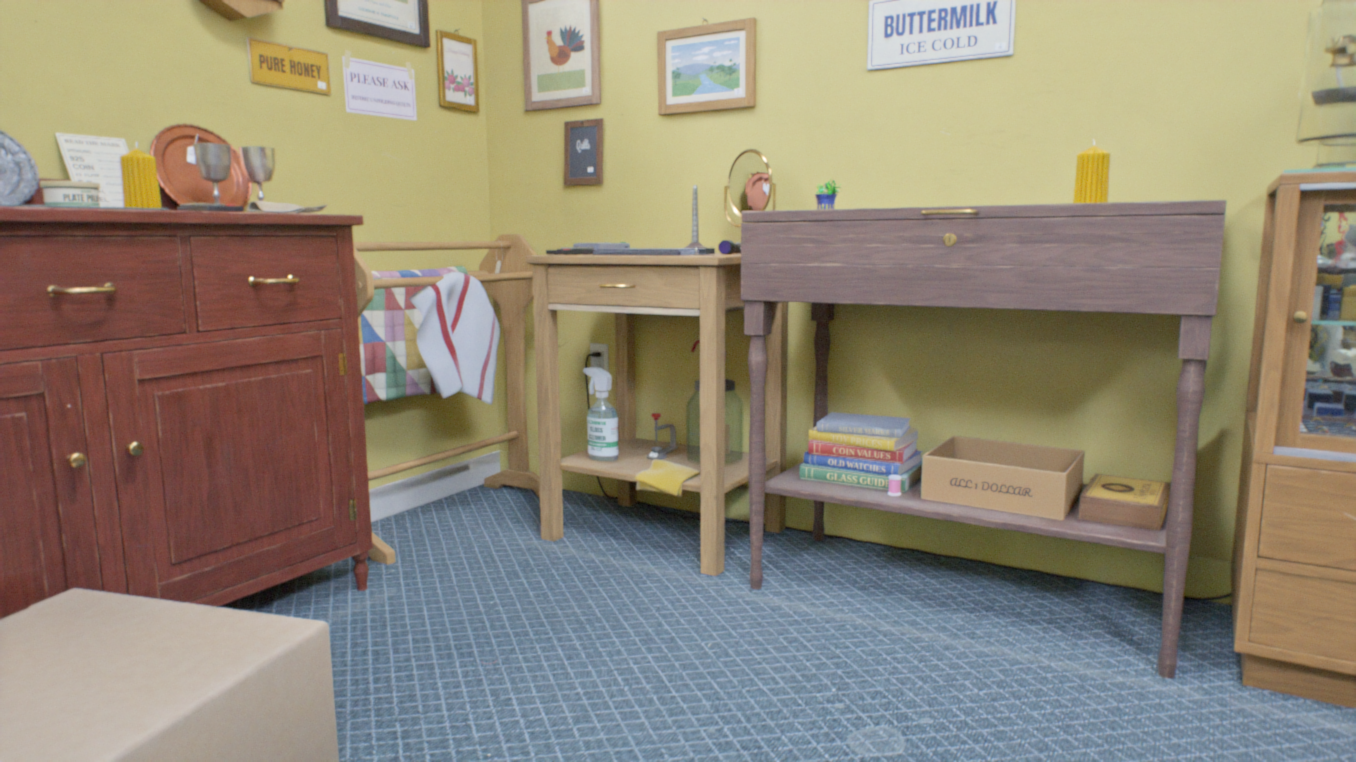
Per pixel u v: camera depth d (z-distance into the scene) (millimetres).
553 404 2444
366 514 2130
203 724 1137
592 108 2756
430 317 2437
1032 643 1851
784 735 1515
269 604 2076
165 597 1724
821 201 2073
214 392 1781
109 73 1967
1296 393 1562
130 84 2006
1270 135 1886
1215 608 2018
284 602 2087
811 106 2394
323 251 1972
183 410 1730
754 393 2067
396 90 2649
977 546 2317
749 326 2042
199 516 1774
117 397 1620
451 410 2944
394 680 1713
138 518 1668
